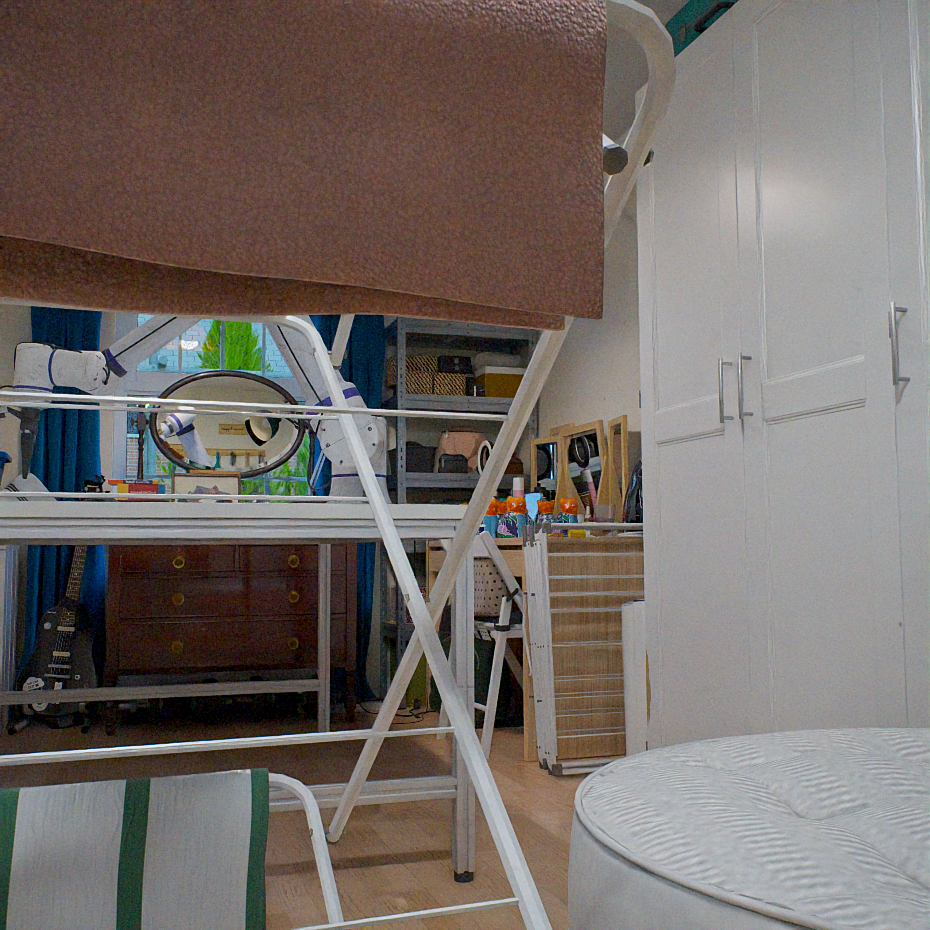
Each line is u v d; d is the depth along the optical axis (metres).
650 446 2.833
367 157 0.348
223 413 0.815
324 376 0.899
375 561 5.128
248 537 2.174
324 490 4.925
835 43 2.132
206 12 0.331
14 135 0.307
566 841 2.565
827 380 2.123
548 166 0.378
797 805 1.053
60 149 0.310
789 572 2.243
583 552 3.643
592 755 3.593
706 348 2.583
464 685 2.295
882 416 1.966
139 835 0.869
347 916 2.046
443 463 4.912
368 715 4.547
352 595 4.408
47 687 4.231
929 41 1.880
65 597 4.341
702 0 2.767
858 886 0.785
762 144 2.372
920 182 1.890
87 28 0.317
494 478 0.606
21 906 0.832
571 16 0.386
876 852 0.859
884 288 1.968
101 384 2.890
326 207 0.341
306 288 0.384
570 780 3.243
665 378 2.777
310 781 3.249
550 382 4.926
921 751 1.294
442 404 4.891
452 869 2.344
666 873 0.839
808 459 2.188
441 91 0.363
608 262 4.355
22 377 2.832
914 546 1.879
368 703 4.678
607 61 3.616
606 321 4.362
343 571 4.405
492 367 5.035
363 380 5.013
